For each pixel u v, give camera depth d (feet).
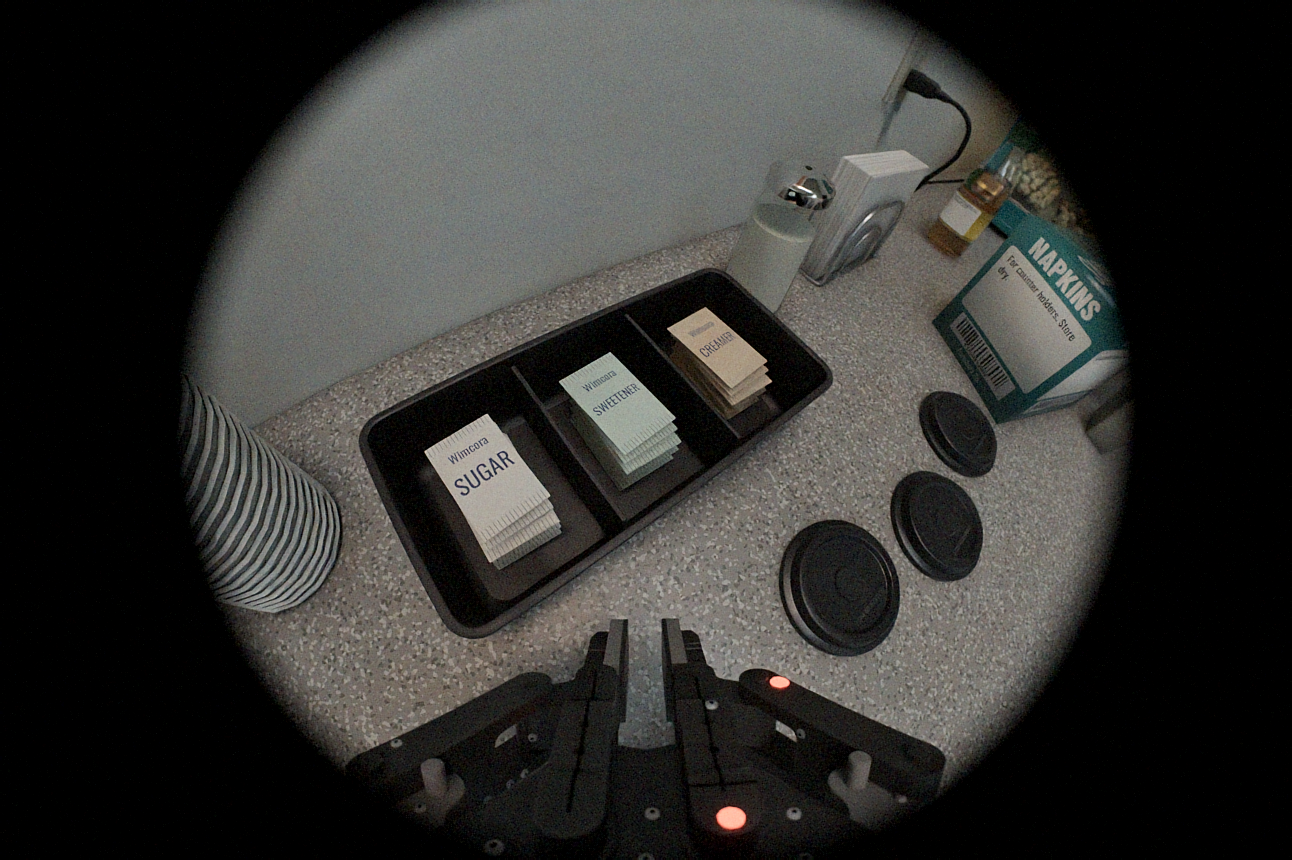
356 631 0.617
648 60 0.744
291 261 0.600
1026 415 1.204
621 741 0.611
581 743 0.238
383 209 0.660
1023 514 1.006
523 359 0.779
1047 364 0.980
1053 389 1.013
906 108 1.525
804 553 0.800
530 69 0.624
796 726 0.280
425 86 0.538
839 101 1.229
